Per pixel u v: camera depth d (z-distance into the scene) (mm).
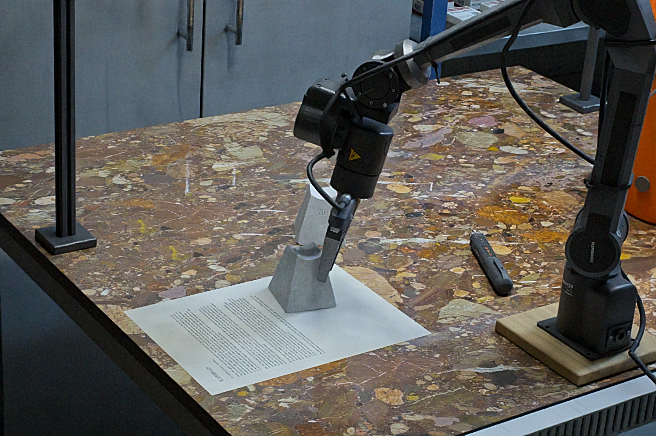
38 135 2418
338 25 2658
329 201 1656
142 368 1680
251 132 2273
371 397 1585
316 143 1709
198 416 1557
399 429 1531
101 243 1884
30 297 2532
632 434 3270
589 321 1667
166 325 1699
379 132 1682
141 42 2454
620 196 1612
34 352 2580
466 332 1733
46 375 2613
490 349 1699
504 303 1807
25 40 2339
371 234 1964
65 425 2679
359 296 1797
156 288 1782
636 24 1525
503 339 1723
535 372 1658
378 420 1544
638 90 1563
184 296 1768
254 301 1767
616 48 1543
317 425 1528
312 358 1653
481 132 2340
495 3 2975
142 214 1973
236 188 2073
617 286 1644
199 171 2120
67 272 1804
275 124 2312
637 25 1526
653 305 1829
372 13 2688
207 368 1617
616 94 1572
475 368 1657
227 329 1700
